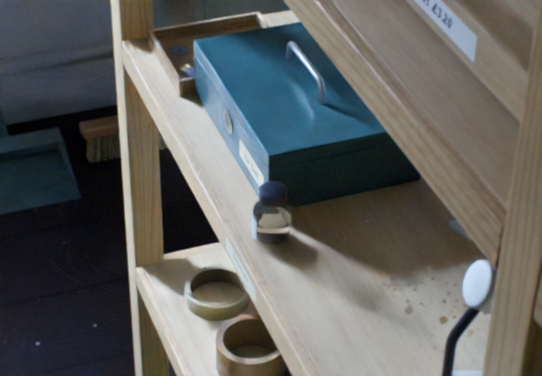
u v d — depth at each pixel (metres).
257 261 1.330
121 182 2.941
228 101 1.447
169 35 1.668
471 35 0.874
